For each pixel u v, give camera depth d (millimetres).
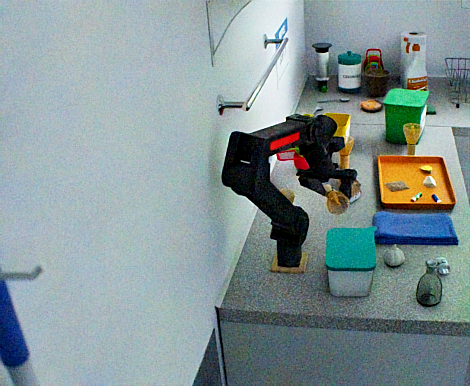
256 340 1434
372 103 2419
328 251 1419
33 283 652
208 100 1303
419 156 1981
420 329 1323
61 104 699
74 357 747
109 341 851
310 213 1758
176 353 1147
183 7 1114
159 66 1009
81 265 764
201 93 1251
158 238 1037
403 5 2668
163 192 1054
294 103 2554
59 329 710
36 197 654
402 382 1408
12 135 603
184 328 1193
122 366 897
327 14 2763
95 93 784
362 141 2178
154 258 1021
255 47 1756
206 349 1345
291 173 1992
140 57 927
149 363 1008
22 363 501
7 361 495
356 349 1386
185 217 1179
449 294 1381
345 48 2822
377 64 2708
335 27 2784
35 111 644
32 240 648
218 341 1457
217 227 1414
